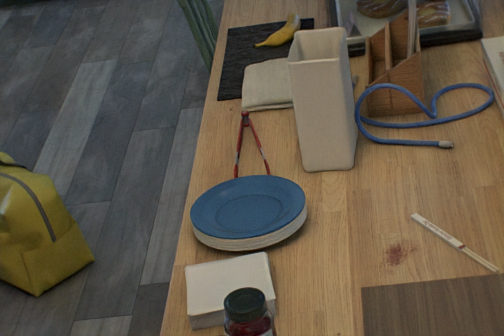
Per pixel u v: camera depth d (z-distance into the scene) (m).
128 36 5.196
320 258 1.692
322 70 1.824
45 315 3.277
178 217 3.656
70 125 4.425
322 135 1.889
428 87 2.153
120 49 5.066
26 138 4.382
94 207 3.805
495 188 1.789
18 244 3.318
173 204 3.737
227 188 1.851
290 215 1.740
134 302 3.263
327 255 1.696
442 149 1.929
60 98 4.679
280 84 2.231
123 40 5.160
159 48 5.002
